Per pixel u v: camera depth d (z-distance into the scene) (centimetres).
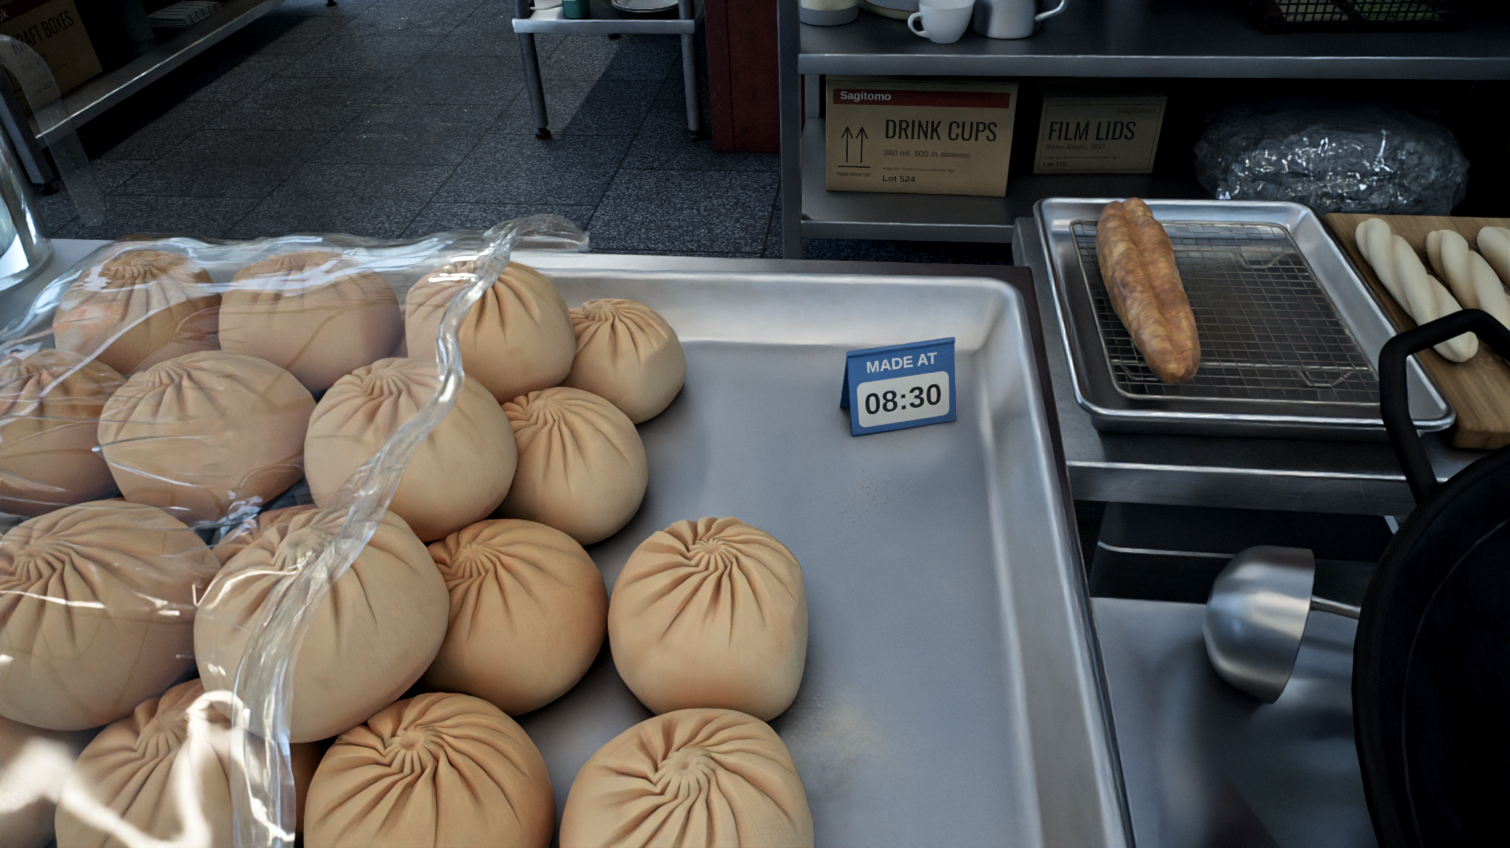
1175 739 57.5
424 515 39.8
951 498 48.9
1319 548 77.5
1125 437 68.3
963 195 205.3
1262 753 56.6
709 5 234.1
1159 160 215.5
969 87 191.9
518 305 46.7
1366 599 41.9
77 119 254.3
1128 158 208.6
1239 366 71.1
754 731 33.5
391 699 34.6
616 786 32.0
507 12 354.7
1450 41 173.9
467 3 364.8
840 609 43.7
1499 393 67.6
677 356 54.4
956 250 212.3
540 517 44.9
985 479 49.9
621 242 219.5
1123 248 76.1
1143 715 58.8
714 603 37.3
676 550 39.2
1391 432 48.1
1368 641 39.9
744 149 254.5
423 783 31.7
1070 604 38.7
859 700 40.0
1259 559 57.1
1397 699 40.3
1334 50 172.1
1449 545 46.1
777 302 59.2
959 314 58.3
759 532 40.4
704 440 53.0
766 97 245.8
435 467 39.5
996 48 178.1
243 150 265.6
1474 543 47.0
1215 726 58.1
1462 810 41.1
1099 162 209.5
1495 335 51.0
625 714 39.8
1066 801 34.3
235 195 244.1
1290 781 55.2
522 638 37.8
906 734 38.7
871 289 58.4
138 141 272.6
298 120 281.0
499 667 37.6
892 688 40.4
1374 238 79.6
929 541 46.7
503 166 252.6
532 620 38.1
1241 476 65.5
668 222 226.2
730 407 55.1
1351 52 171.1
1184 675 60.9
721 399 55.7
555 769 37.9
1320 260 83.0
